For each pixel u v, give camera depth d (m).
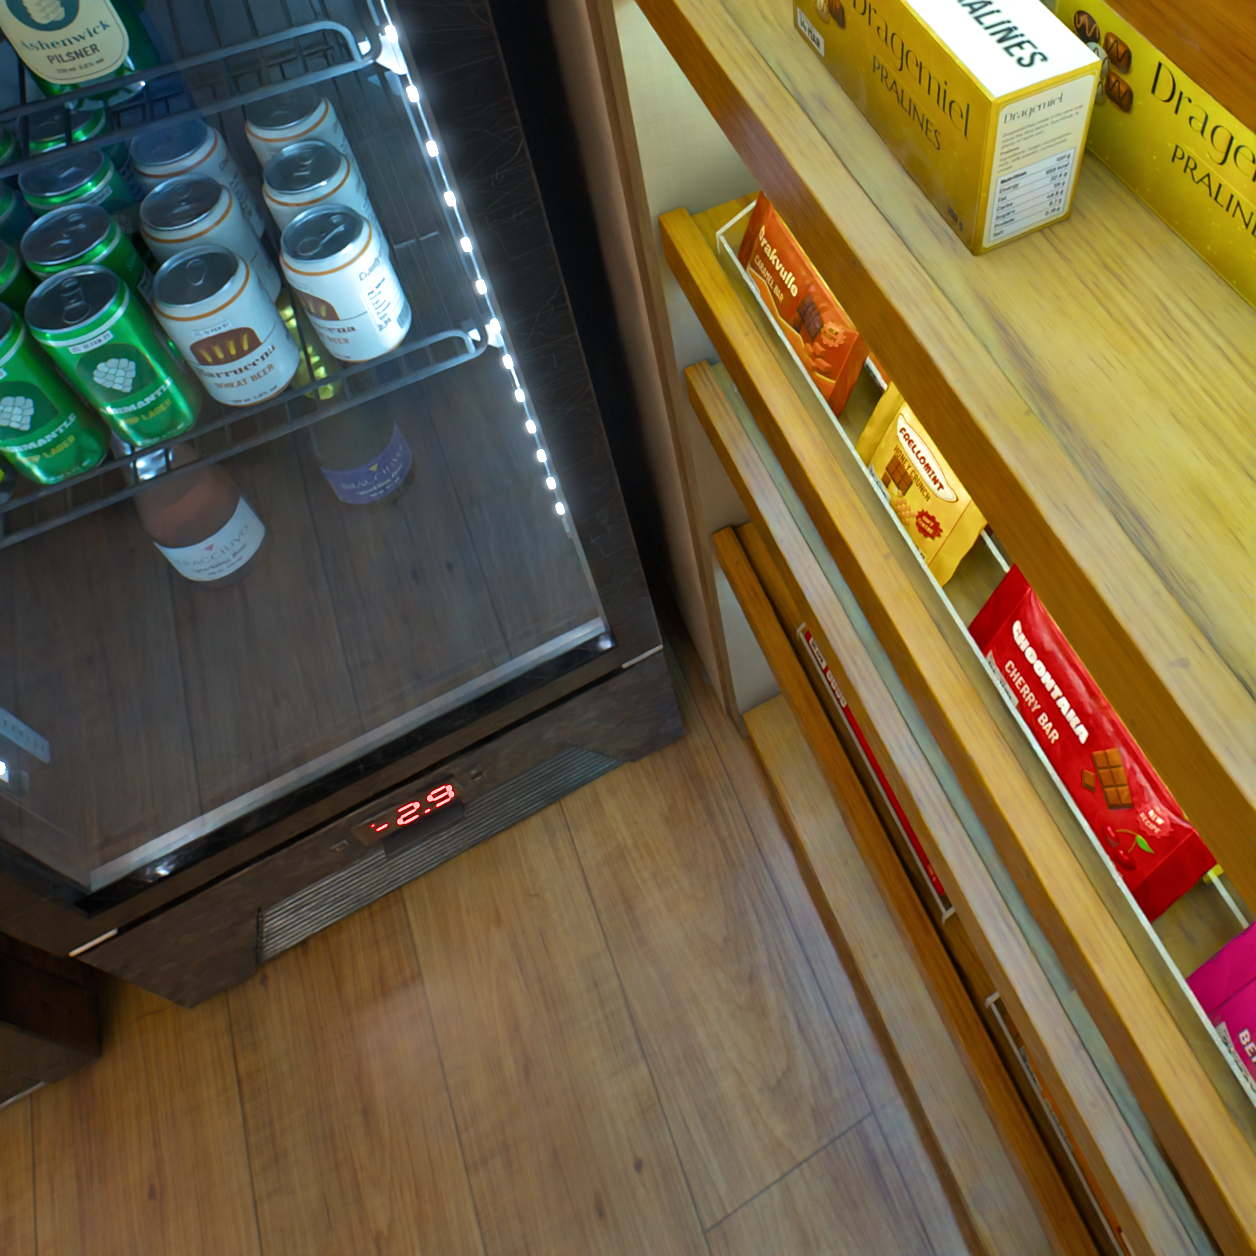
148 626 1.132
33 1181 1.087
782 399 0.611
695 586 1.171
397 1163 1.097
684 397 0.846
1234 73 0.190
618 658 1.131
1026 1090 0.739
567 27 0.699
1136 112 0.409
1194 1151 0.399
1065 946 0.455
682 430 0.904
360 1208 1.075
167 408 0.798
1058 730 0.477
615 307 0.966
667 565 1.385
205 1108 1.125
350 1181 1.088
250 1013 1.179
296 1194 1.081
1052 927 0.462
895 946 1.142
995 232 0.402
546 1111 1.125
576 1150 1.104
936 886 0.799
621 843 1.289
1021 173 0.386
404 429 1.290
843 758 0.867
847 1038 1.166
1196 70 0.198
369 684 1.094
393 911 1.242
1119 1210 0.524
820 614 0.693
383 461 1.174
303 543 1.194
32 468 0.773
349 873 1.163
